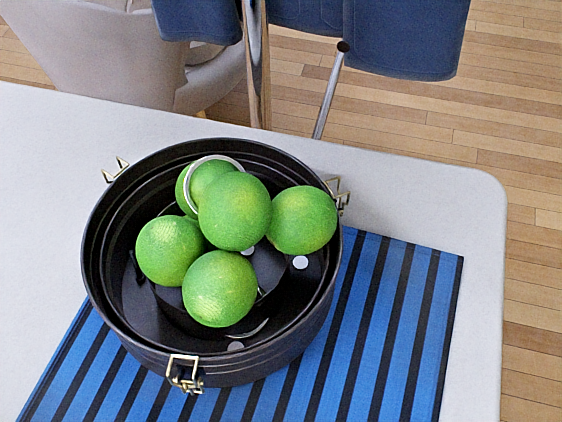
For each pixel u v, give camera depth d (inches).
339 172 23.14
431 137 62.90
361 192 22.57
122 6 36.91
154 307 19.65
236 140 20.08
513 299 51.90
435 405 17.80
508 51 70.70
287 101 66.20
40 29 39.82
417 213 21.98
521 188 58.89
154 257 16.46
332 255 20.15
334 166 23.32
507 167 60.45
